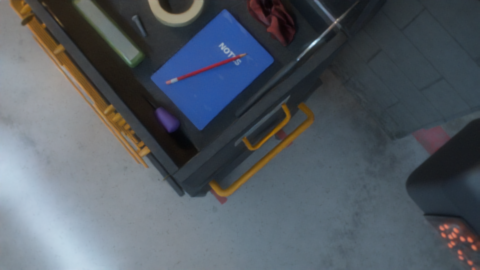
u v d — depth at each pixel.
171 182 1.571
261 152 2.411
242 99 1.041
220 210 2.374
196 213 2.371
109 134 2.413
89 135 2.411
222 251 2.351
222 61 1.030
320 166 2.406
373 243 2.364
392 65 1.873
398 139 2.340
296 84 0.975
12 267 2.331
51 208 2.366
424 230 2.374
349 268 2.348
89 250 2.344
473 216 0.579
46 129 2.412
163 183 2.387
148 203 2.374
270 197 2.385
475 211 0.573
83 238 2.351
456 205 0.588
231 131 0.961
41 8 0.986
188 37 1.056
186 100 1.027
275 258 2.350
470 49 1.410
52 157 2.396
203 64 1.037
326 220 2.375
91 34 1.054
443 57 1.552
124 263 2.339
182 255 2.347
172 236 2.357
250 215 2.373
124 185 2.383
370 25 1.797
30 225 2.355
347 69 2.267
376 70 2.020
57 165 2.391
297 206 2.381
